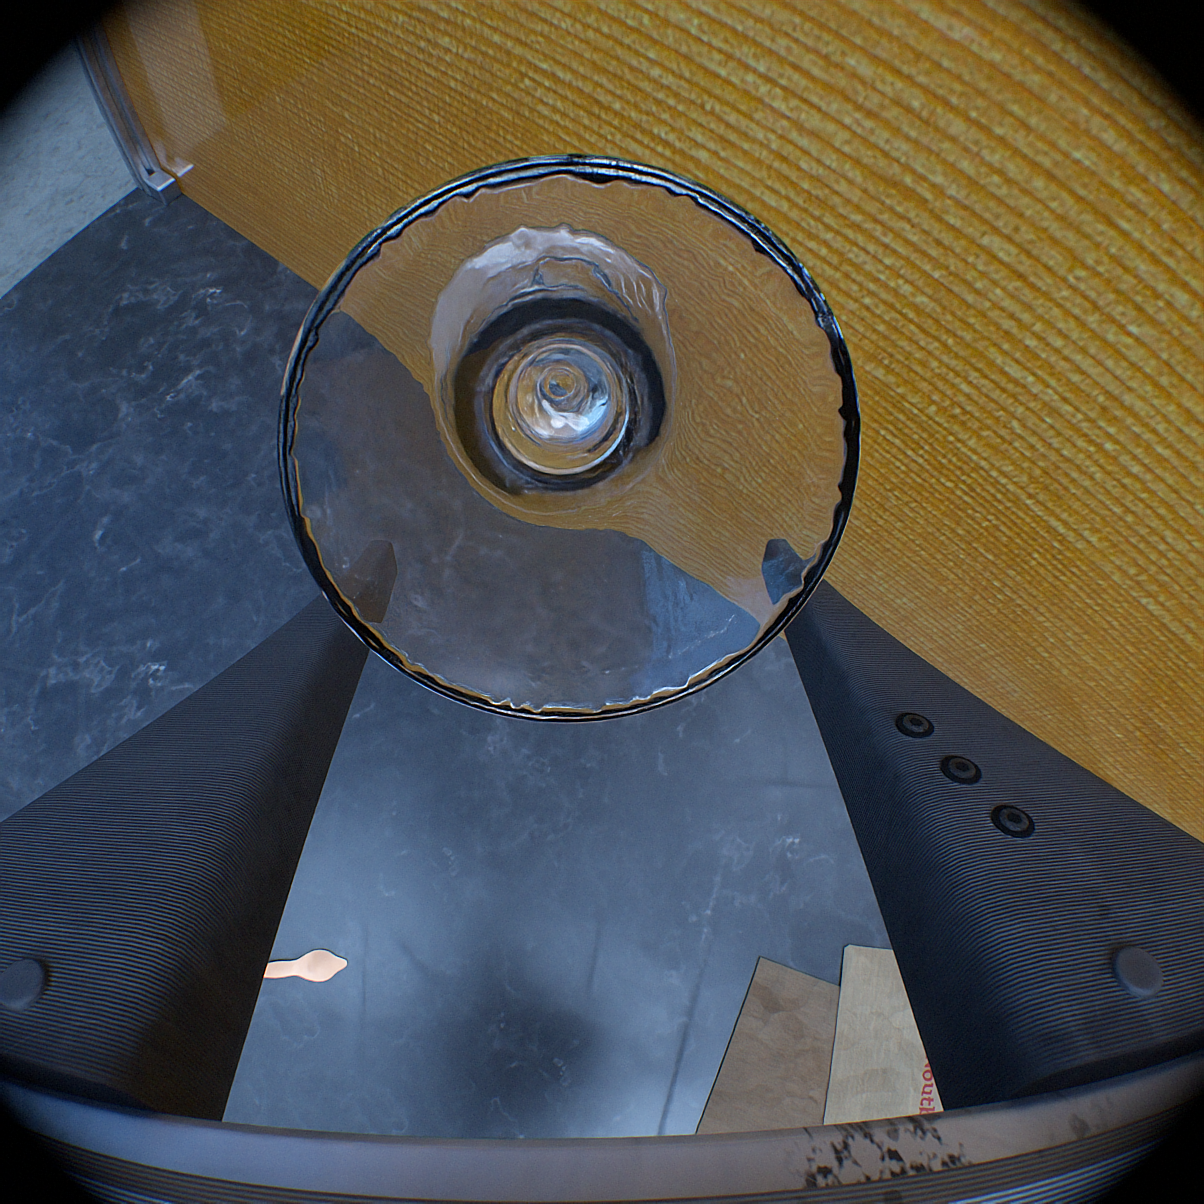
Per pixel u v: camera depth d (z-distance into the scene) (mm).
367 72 275
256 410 458
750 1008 397
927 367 228
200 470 441
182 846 58
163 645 407
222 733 71
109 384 448
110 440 437
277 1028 359
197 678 405
